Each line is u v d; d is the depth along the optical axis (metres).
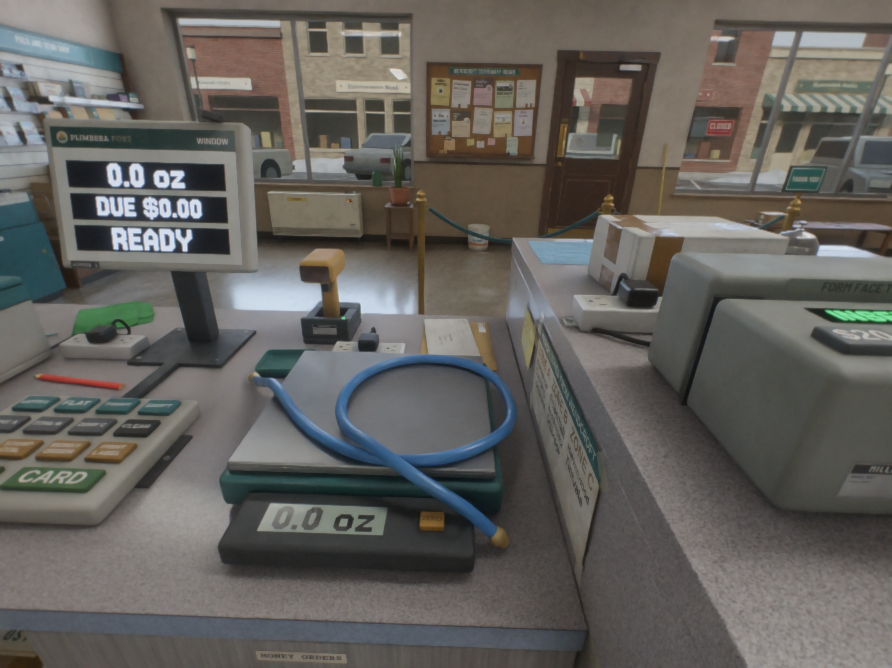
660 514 0.269
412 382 0.651
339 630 0.400
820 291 0.326
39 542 0.461
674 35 4.619
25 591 0.413
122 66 4.745
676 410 0.367
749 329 0.286
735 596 0.218
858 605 0.215
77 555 0.448
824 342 0.251
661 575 0.265
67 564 0.439
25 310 0.772
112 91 4.669
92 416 0.615
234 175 0.718
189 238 0.738
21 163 3.713
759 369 0.276
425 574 0.438
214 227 0.734
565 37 4.648
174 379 0.767
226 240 0.738
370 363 0.702
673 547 0.253
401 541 0.431
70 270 3.718
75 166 0.719
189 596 0.412
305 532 0.438
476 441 0.506
